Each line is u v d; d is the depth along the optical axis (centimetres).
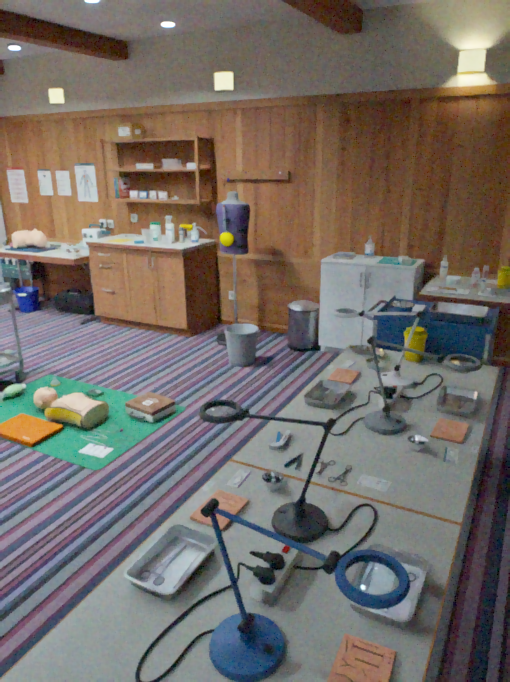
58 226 645.0
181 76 508.8
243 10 417.6
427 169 432.4
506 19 377.3
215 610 120.3
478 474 299.6
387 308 295.9
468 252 437.1
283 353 486.6
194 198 543.5
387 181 449.9
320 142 466.2
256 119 487.1
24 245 593.1
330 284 459.5
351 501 157.7
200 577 129.8
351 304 456.1
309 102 459.3
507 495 280.8
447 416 207.9
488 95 396.7
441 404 217.7
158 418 363.7
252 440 192.2
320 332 478.1
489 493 282.7
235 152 506.9
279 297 532.6
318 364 460.1
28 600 217.4
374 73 428.8
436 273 453.4
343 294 456.7
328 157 467.0
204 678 104.5
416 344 258.2
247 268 539.6
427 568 127.5
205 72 496.2
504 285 397.9
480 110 402.2
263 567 124.2
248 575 130.3
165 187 555.9
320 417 208.4
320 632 114.3
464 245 436.9
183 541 141.9
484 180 415.4
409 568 131.6
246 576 129.9
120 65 536.4
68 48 471.4
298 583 127.6
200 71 498.2
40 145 618.9
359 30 418.9
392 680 103.5
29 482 297.2
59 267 665.7
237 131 499.3
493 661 188.7
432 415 208.8
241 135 498.7
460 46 395.4
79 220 626.1
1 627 204.8
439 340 267.0
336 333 471.0
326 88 449.9
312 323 483.3
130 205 584.4
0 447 333.6
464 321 267.8
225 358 476.2
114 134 535.9
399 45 414.2
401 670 105.5
